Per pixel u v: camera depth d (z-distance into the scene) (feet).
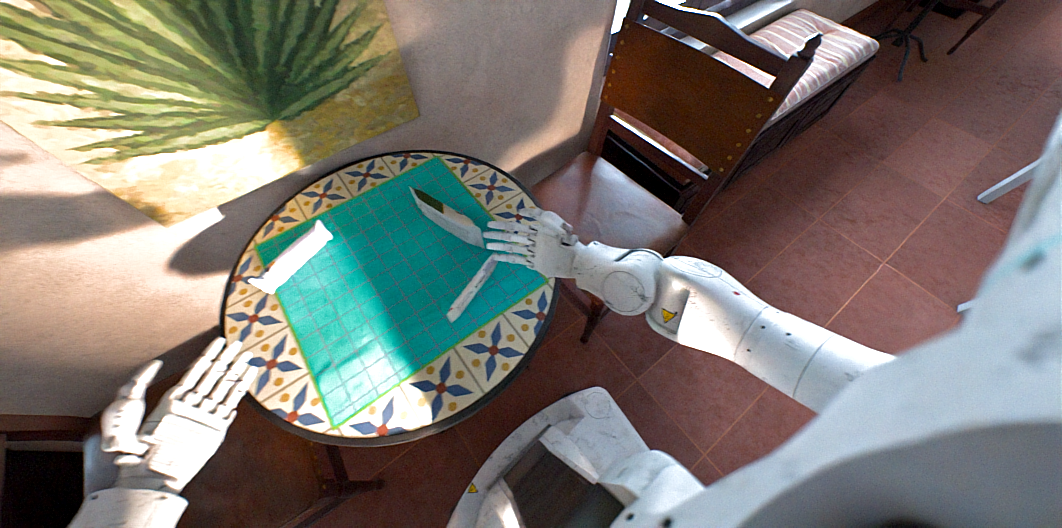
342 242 2.409
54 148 1.742
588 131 4.759
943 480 0.213
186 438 1.356
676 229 3.576
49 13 1.463
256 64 1.995
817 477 0.282
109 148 1.865
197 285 2.850
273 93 2.142
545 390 4.228
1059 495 0.169
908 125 6.657
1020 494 0.183
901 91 7.186
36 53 1.512
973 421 0.181
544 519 1.592
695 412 4.105
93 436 2.615
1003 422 0.168
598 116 3.766
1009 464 0.178
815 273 5.041
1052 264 0.218
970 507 0.210
